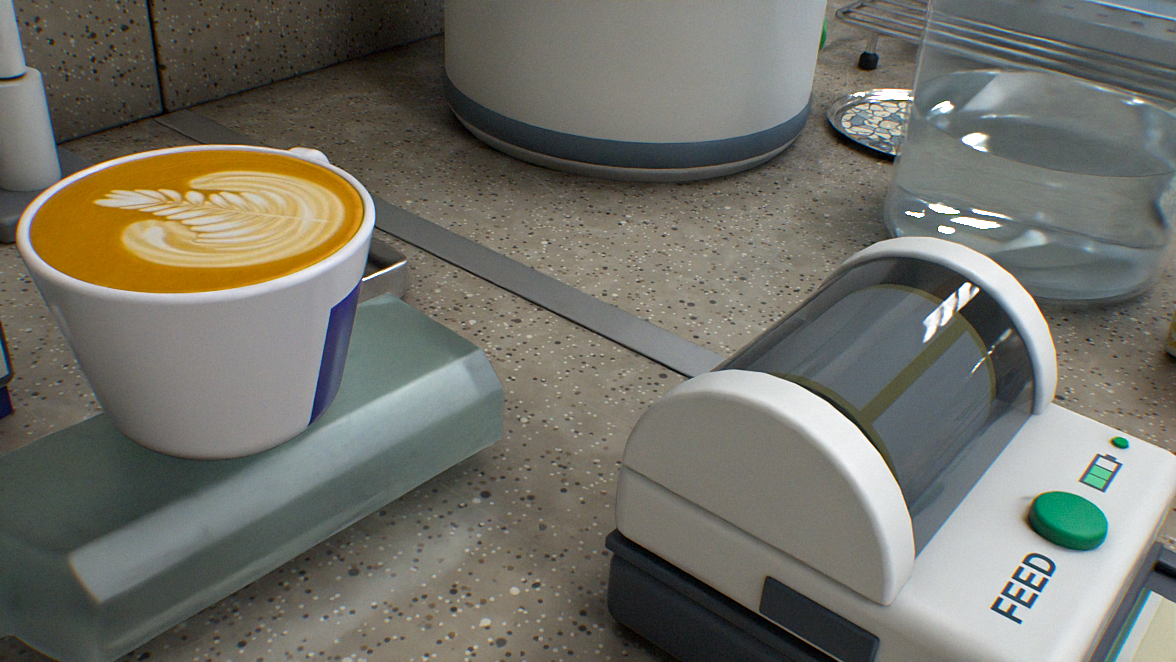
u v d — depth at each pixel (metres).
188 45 0.605
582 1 0.529
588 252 0.513
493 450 0.389
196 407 0.290
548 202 0.553
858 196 0.582
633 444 0.285
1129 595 0.291
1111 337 0.480
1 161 0.494
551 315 0.465
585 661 0.314
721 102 0.560
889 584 0.251
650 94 0.549
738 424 0.260
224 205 0.304
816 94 0.705
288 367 0.294
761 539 0.270
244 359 0.283
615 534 0.307
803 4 0.563
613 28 0.532
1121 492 0.292
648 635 0.312
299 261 0.283
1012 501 0.287
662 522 0.290
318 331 0.295
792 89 0.590
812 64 0.606
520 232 0.525
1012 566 0.266
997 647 0.245
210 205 0.303
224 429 0.298
